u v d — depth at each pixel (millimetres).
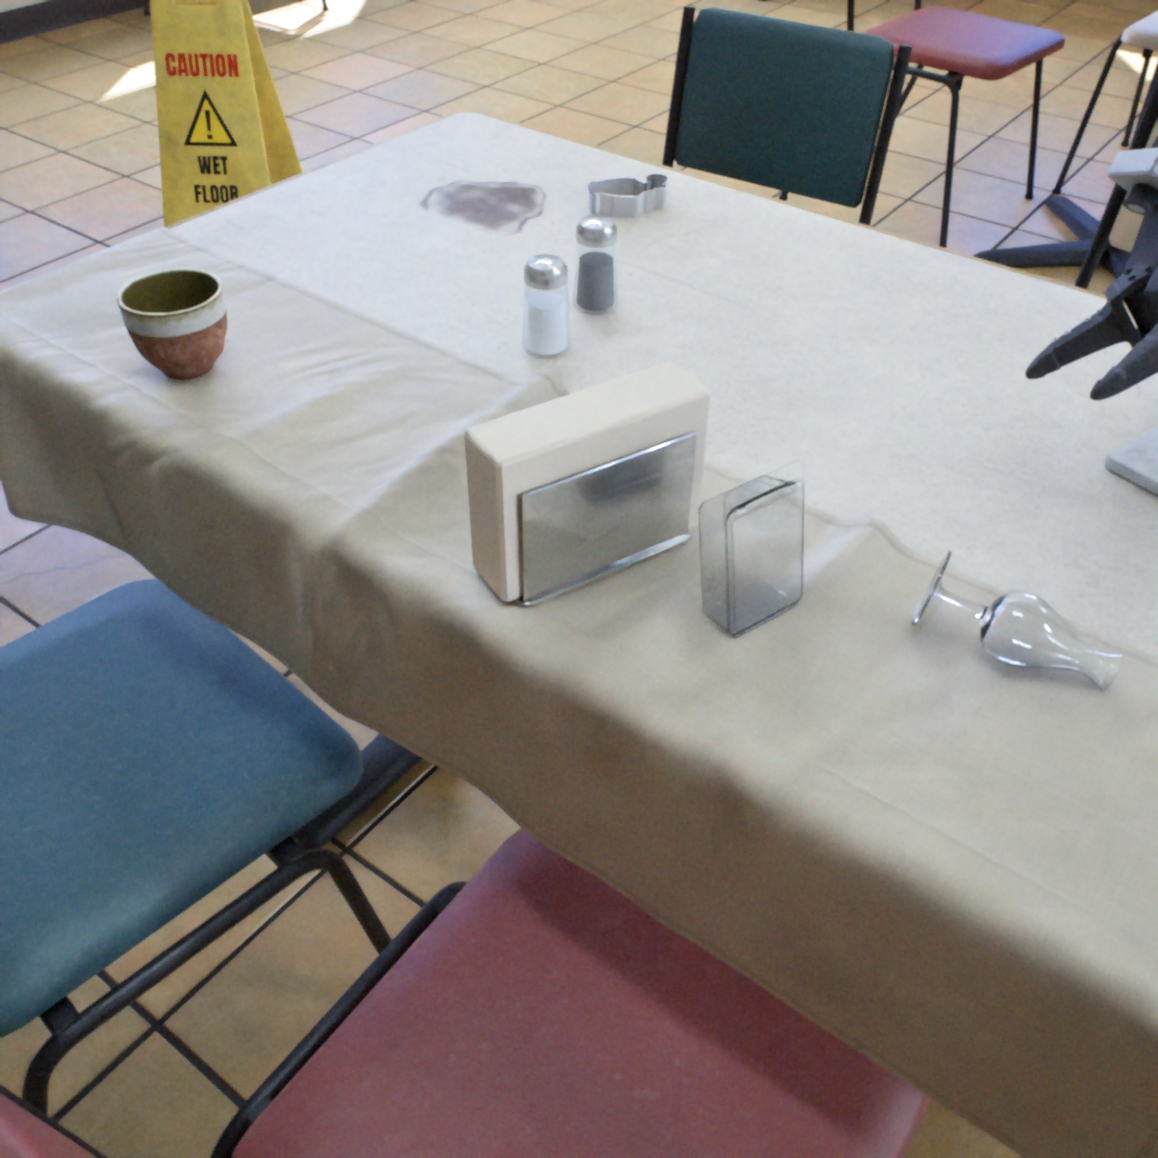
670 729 700
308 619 896
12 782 1049
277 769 1060
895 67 1559
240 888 1480
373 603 839
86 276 1157
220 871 992
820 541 841
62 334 1067
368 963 1400
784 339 1071
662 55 4154
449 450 897
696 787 697
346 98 3780
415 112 3684
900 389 1005
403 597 804
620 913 947
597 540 787
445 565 814
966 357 1048
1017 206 3148
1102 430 957
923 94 3849
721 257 1202
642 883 796
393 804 1586
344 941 1423
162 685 1141
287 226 1253
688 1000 891
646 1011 885
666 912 794
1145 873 625
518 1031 872
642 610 773
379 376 1010
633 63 4081
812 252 1212
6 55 4103
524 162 1398
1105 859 631
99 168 3310
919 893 621
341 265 1182
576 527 767
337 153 3410
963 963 624
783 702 719
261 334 1070
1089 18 4555
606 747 742
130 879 969
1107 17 4567
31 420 1067
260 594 957
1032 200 3180
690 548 832
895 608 786
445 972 906
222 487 898
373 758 1595
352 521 839
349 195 1318
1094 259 1602
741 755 682
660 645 750
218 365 1026
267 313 1100
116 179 3253
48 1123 574
